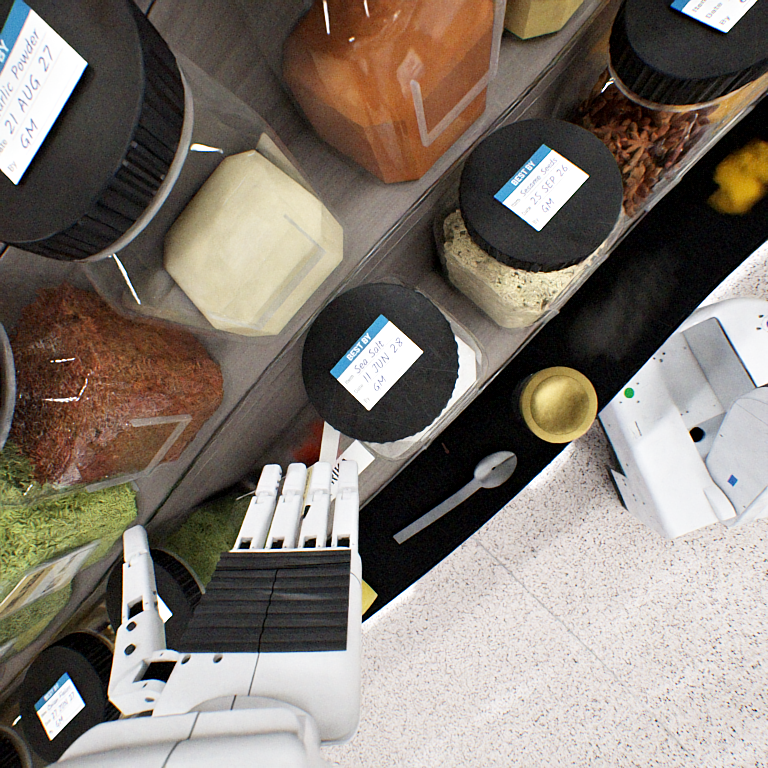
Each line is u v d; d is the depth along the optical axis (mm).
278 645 129
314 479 250
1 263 182
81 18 104
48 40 105
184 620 260
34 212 109
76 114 104
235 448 338
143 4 152
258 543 201
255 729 78
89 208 104
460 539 433
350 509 222
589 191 194
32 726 299
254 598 150
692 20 182
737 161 360
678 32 183
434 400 216
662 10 185
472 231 219
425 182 245
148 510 302
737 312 780
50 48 105
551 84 243
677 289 375
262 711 82
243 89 209
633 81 199
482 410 429
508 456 414
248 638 131
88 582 323
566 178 196
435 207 269
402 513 450
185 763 69
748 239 357
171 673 124
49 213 107
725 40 178
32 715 299
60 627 325
